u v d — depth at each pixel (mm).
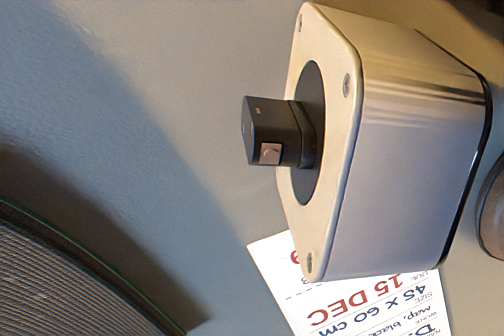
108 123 132
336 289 202
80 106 128
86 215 141
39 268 135
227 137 149
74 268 138
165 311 168
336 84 104
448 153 112
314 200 115
